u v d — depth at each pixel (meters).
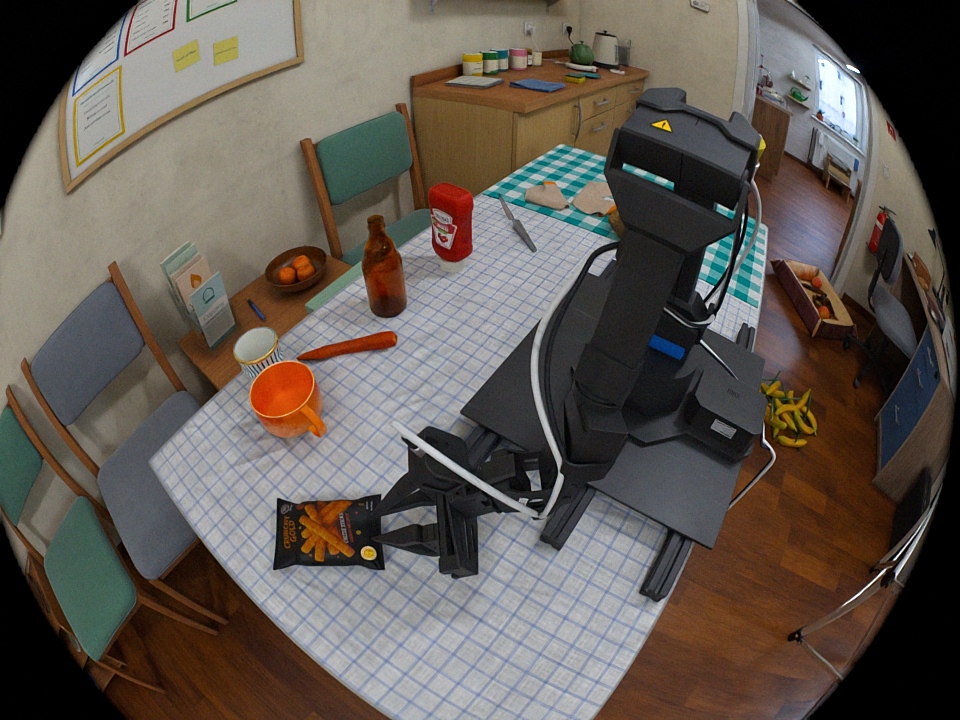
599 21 1.964
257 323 1.106
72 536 0.684
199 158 0.901
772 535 1.161
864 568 0.932
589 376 0.348
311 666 0.961
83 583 0.601
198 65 0.708
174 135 0.792
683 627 1.008
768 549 1.129
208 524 0.508
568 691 0.378
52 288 0.640
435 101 1.377
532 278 0.836
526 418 0.585
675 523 0.475
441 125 1.440
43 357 0.620
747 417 0.508
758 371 0.631
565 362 0.648
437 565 0.491
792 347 1.748
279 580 0.467
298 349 0.723
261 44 0.824
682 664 0.924
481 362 0.699
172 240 0.955
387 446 0.601
